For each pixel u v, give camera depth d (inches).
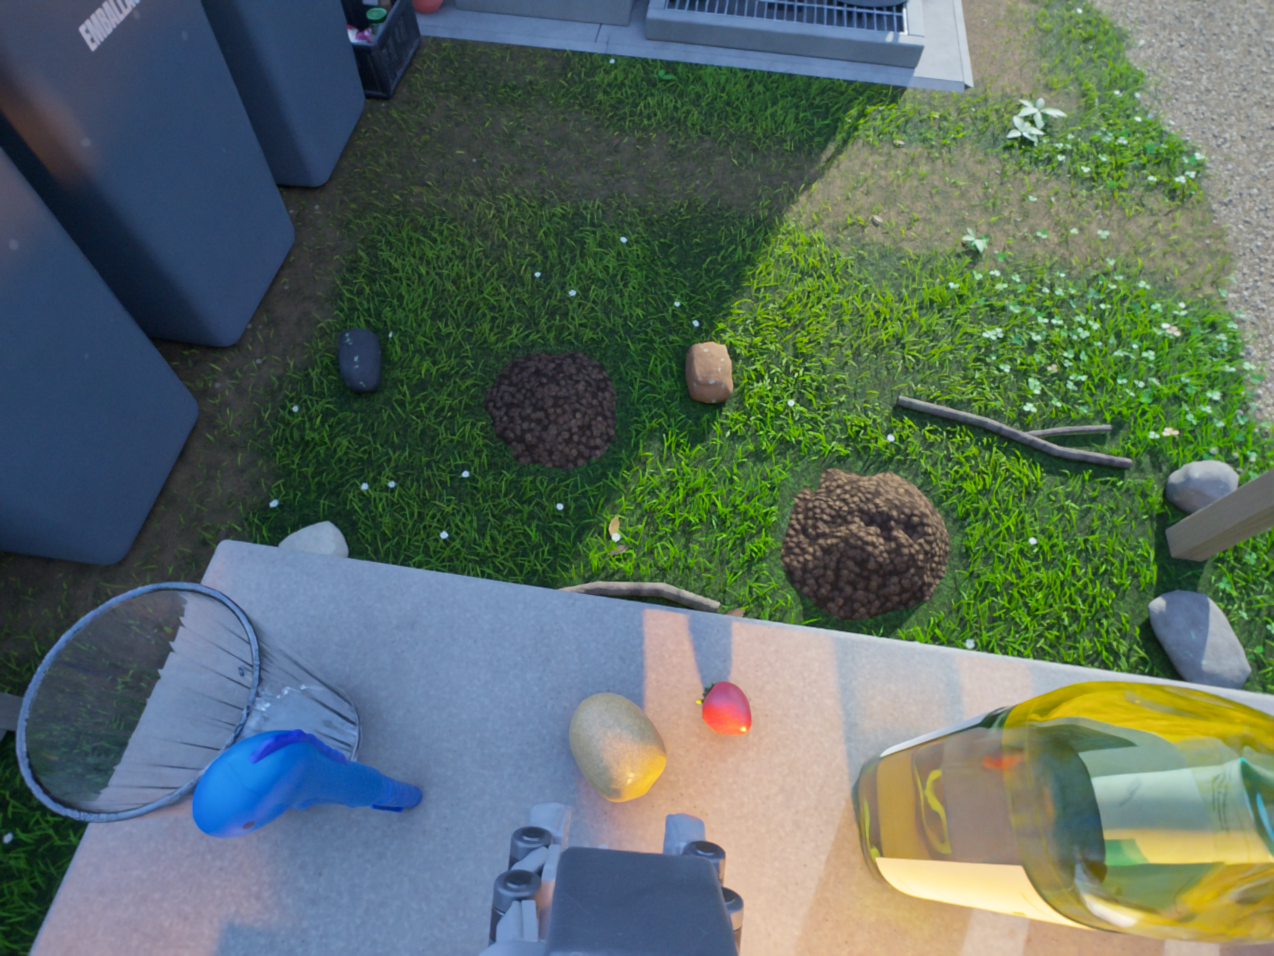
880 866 11.74
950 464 55.66
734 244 66.43
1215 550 50.36
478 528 52.47
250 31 54.42
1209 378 60.59
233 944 11.92
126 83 42.61
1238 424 58.34
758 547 51.87
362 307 62.50
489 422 56.94
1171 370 60.05
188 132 48.61
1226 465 52.99
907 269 66.00
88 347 43.25
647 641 14.57
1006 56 83.16
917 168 73.00
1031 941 12.16
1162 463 56.35
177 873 12.40
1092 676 14.38
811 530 52.19
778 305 62.57
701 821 9.04
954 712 13.99
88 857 12.49
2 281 36.81
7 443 38.72
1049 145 75.32
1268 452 57.07
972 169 73.13
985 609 49.90
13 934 39.81
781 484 54.74
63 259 40.36
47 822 42.56
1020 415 58.31
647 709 13.92
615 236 67.28
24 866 40.90
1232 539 48.62
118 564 50.56
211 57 49.42
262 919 12.10
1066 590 51.01
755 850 12.76
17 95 37.39
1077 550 52.54
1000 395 59.24
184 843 12.63
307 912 12.16
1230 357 61.57
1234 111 78.97
